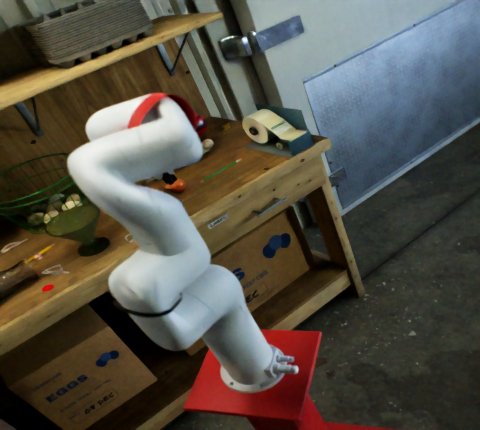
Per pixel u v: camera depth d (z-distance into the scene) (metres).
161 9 1.702
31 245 1.429
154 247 0.704
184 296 0.774
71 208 1.438
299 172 1.516
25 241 1.460
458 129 2.800
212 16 1.442
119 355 1.544
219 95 1.944
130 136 0.672
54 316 1.232
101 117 0.759
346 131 2.272
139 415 1.575
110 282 0.706
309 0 1.885
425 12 2.287
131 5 1.350
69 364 1.453
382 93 2.319
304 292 1.850
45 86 1.248
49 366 1.418
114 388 1.586
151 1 1.672
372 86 2.261
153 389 1.649
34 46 1.360
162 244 0.699
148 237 0.691
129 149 0.665
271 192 1.478
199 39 1.827
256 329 0.889
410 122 2.524
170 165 0.689
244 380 0.932
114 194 0.650
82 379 1.501
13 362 1.452
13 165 1.579
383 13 2.135
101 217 1.461
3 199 1.600
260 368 0.917
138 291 0.681
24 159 1.592
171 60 1.758
